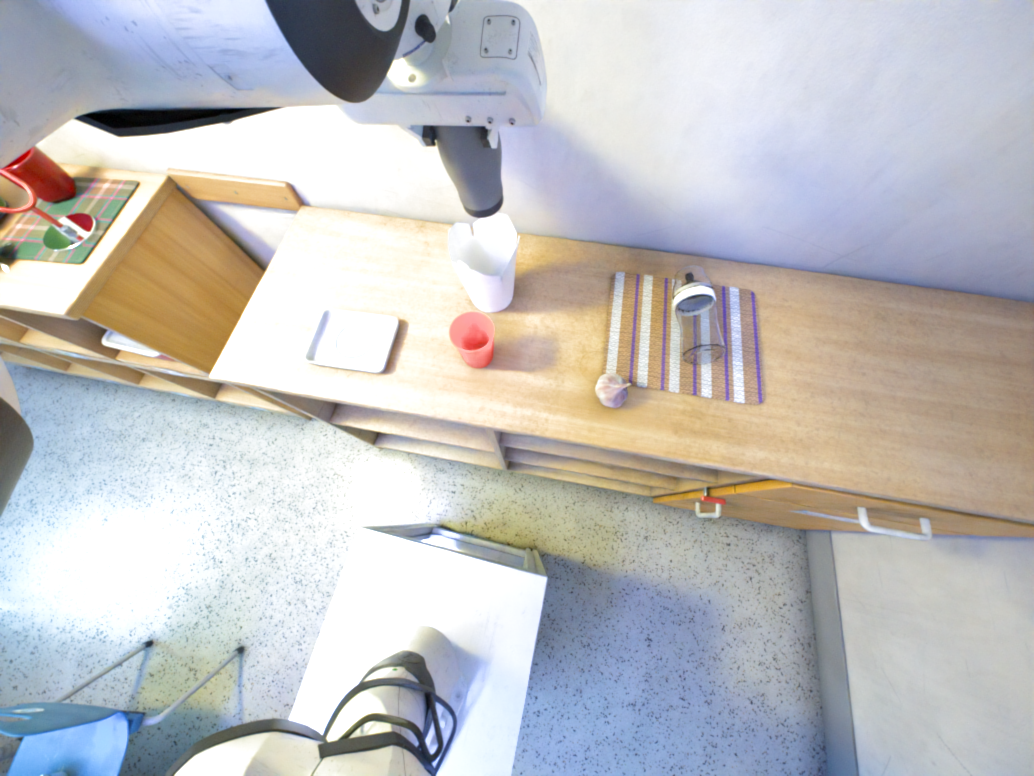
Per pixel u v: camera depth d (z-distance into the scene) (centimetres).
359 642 61.7
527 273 69.2
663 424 57.7
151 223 74.5
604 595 114.9
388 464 131.4
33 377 146.9
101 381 145.7
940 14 35.7
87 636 112.5
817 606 110.9
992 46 37.1
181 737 102.9
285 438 135.6
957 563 77.6
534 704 104.8
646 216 65.3
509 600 63.8
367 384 61.1
